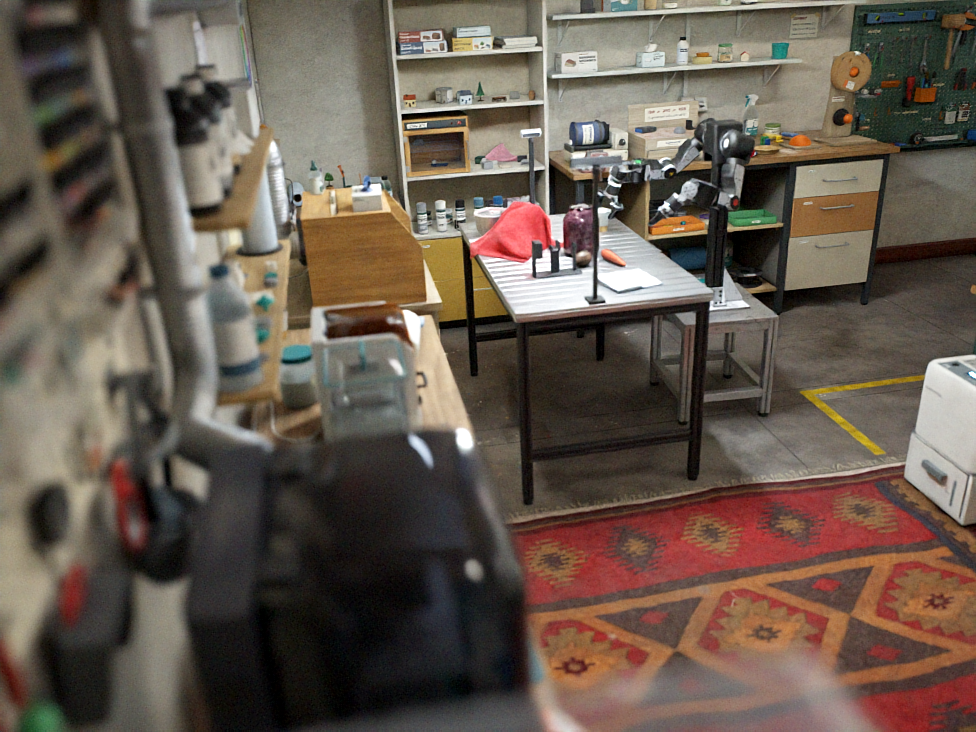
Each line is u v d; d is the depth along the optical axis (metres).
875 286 5.194
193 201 1.425
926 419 3.053
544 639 2.536
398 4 4.407
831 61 4.982
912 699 2.264
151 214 1.291
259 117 4.147
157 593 1.264
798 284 4.774
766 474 3.319
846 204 4.631
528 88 4.703
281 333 1.828
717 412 3.802
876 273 5.411
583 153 4.413
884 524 2.976
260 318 1.860
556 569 2.835
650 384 4.087
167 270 1.328
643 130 4.476
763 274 4.991
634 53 4.748
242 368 1.542
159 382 1.086
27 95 0.751
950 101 5.204
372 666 0.921
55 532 0.767
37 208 0.782
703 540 2.943
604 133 4.432
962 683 2.306
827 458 3.406
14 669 0.658
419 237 4.587
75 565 0.833
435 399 2.380
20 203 0.692
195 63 2.289
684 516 3.079
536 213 3.518
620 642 2.511
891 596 2.641
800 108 5.062
